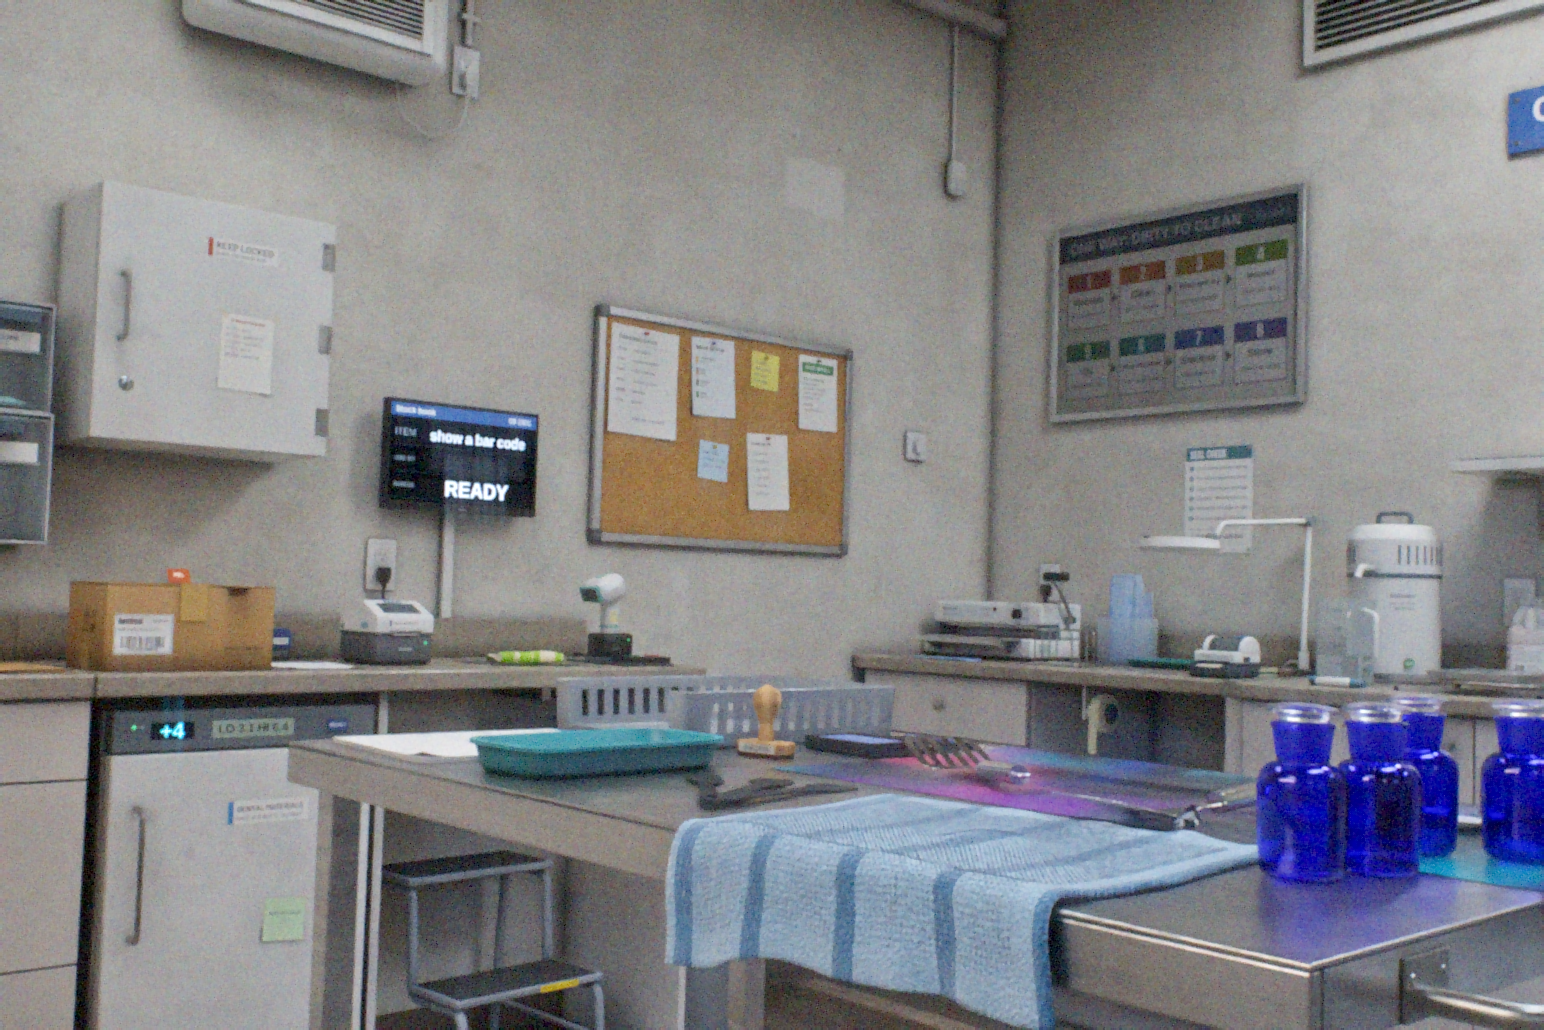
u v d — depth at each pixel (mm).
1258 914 854
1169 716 4246
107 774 2539
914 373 4584
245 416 2941
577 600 3746
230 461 3170
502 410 3532
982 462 4787
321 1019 1606
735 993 2012
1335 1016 751
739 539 4085
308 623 3256
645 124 3920
